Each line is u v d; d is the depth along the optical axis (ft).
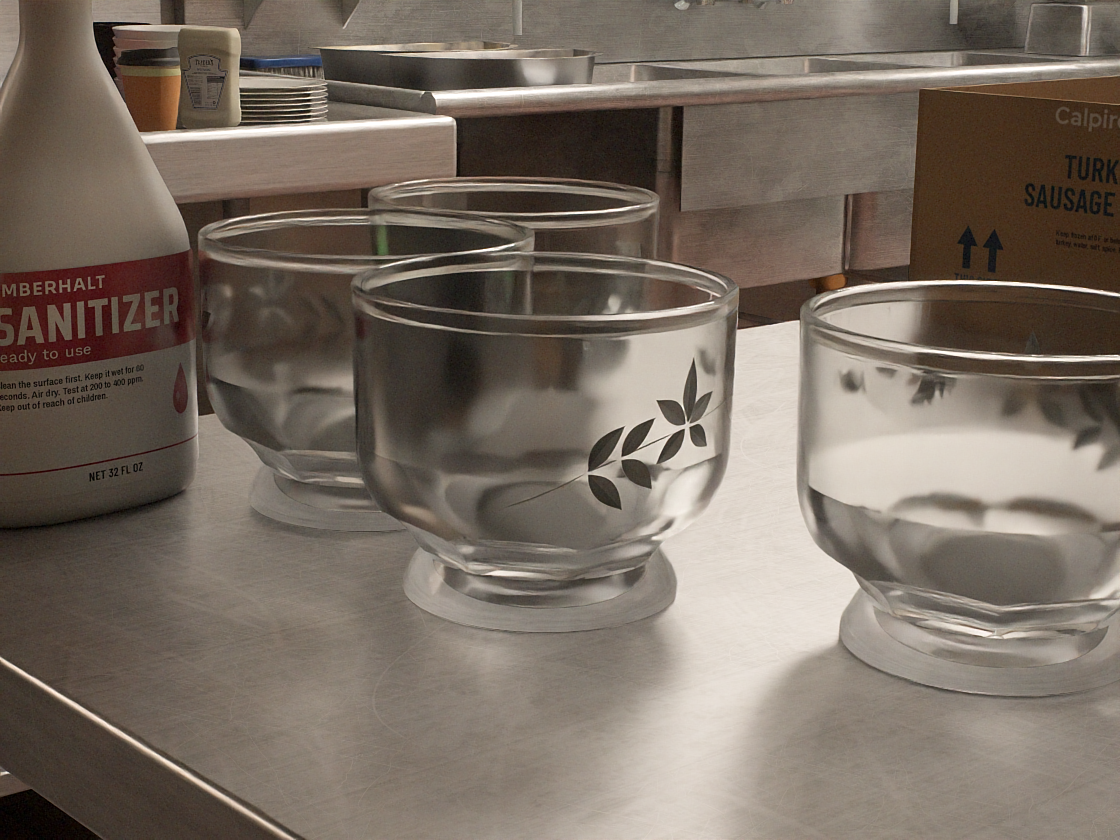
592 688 2.029
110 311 2.530
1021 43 14.125
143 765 1.874
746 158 9.776
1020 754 1.882
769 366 3.557
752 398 3.310
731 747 1.888
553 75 8.945
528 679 2.051
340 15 10.419
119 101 2.538
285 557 2.434
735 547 2.504
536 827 1.712
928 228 3.872
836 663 2.110
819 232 10.459
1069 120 3.614
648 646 2.151
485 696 2.003
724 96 9.496
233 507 2.640
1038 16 13.390
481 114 8.594
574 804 1.759
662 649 2.143
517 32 10.793
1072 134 3.613
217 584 2.331
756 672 2.081
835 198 10.490
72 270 2.482
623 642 2.162
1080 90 4.196
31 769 2.067
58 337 2.486
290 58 9.876
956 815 1.749
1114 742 1.914
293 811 1.736
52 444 2.509
